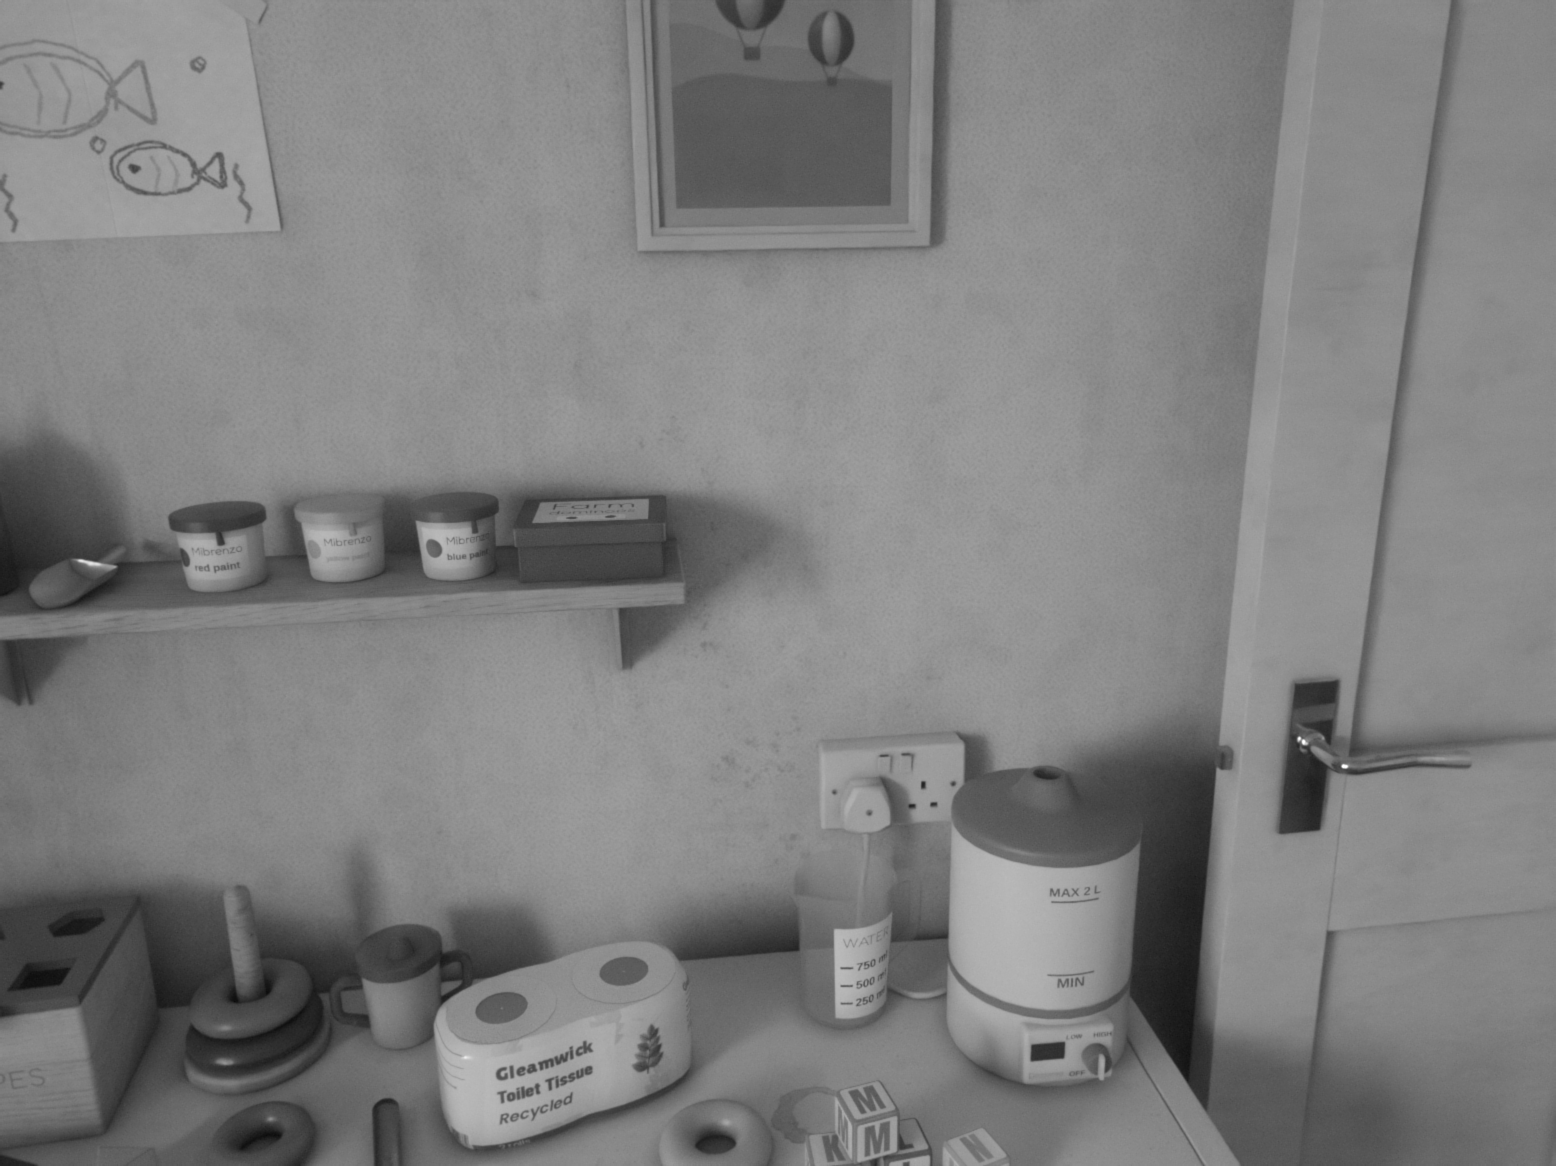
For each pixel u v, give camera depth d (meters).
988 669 1.248
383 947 1.139
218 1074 1.096
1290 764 1.114
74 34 0.990
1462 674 1.139
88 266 1.039
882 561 1.201
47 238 1.029
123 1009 1.105
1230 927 1.161
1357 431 1.037
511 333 1.096
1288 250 0.991
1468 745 1.151
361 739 1.186
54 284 1.040
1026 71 1.089
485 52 1.030
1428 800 1.156
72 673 1.134
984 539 1.208
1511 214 1.019
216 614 0.985
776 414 1.147
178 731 1.161
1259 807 1.128
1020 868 1.033
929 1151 0.962
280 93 1.020
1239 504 1.231
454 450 1.119
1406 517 1.084
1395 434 1.059
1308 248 0.985
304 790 1.193
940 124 1.092
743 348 1.126
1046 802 1.068
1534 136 1.004
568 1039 1.016
